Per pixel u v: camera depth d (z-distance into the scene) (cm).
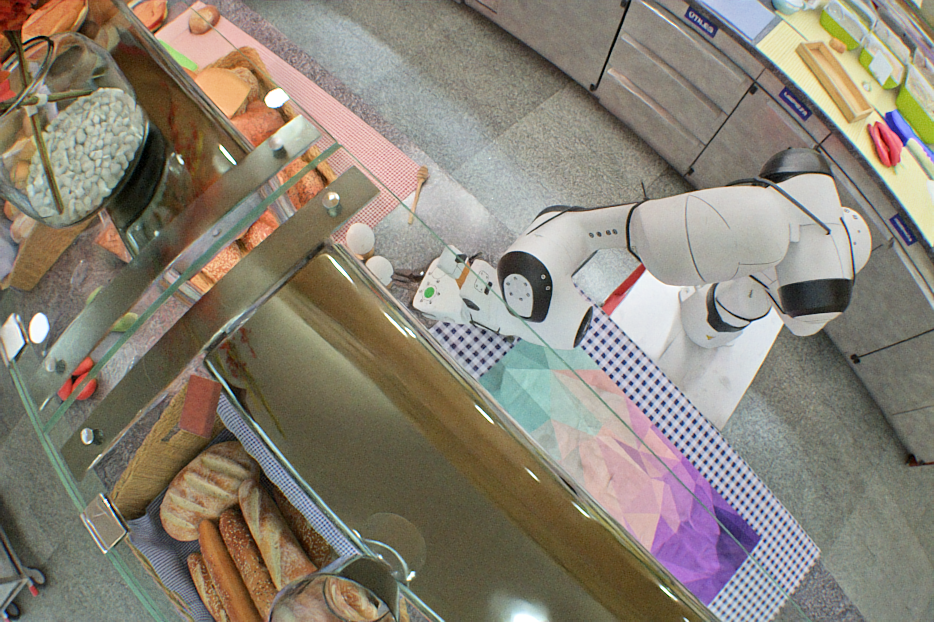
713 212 51.0
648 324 113.0
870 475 177.8
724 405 108.2
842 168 131.8
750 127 154.9
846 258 48.0
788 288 51.9
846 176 132.0
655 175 213.3
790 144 144.3
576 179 210.9
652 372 101.2
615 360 101.9
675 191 211.6
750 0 132.8
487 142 214.4
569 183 210.2
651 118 194.2
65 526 162.4
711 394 108.9
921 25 74.7
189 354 46.7
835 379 190.4
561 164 212.6
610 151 215.6
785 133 143.0
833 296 47.6
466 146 213.5
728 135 166.6
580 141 216.3
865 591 161.1
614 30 171.8
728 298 94.4
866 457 180.2
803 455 181.0
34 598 149.4
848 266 48.3
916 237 115.1
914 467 178.0
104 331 46.9
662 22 147.8
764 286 81.7
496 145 214.1
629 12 159.3
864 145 119.1
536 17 198.3
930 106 115.7
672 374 110.0
